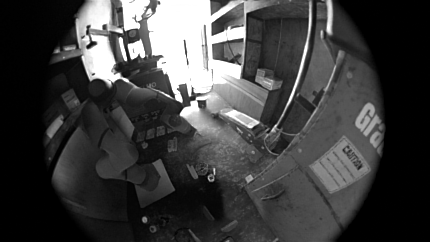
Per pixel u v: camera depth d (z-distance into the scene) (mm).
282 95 691
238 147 745
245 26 515
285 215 170
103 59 556
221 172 592
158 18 2208
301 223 103
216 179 555
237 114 886
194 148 754
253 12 403
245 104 926
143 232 235
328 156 84
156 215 346
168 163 644
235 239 256
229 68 904
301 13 198
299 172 144
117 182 356
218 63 1085
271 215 243
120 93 301
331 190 63
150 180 446
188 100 909
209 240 260
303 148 138
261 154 585
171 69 7807
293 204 149
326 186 77
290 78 565
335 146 72
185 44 532
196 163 650
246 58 708
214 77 1462
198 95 1524
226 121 933
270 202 251
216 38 955
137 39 685
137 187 453
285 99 673
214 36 976
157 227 271
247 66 763
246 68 773
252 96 790
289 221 148
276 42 535
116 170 252
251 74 835
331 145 80
